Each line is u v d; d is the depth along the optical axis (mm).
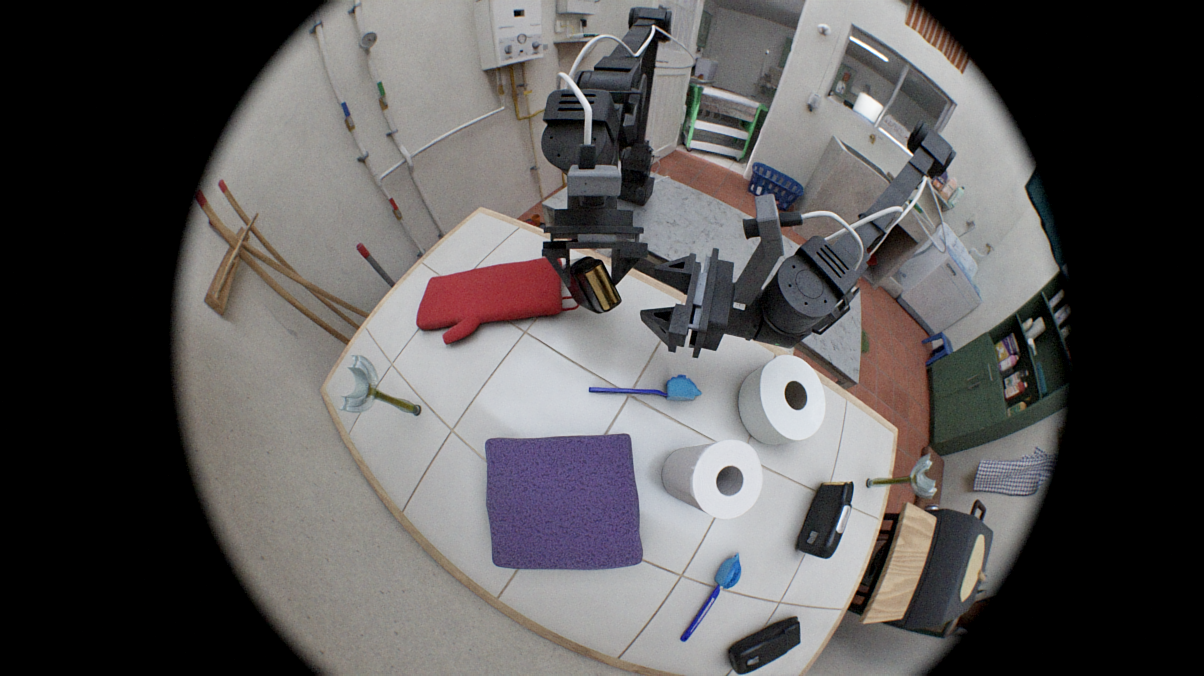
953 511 187
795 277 171
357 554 130
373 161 578
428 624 118
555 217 236
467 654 108
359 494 224
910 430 1073
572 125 162
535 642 184
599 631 211
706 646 195
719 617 221
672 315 227
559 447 296
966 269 944
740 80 2993
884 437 346
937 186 803
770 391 318
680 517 297
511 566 222
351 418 304
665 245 668
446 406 341
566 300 438
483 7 358
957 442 733
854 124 1077
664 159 2188
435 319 375
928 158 131
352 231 661
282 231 333
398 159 681
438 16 285
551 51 876
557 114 152
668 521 294
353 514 180
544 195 1752
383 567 148
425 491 279
